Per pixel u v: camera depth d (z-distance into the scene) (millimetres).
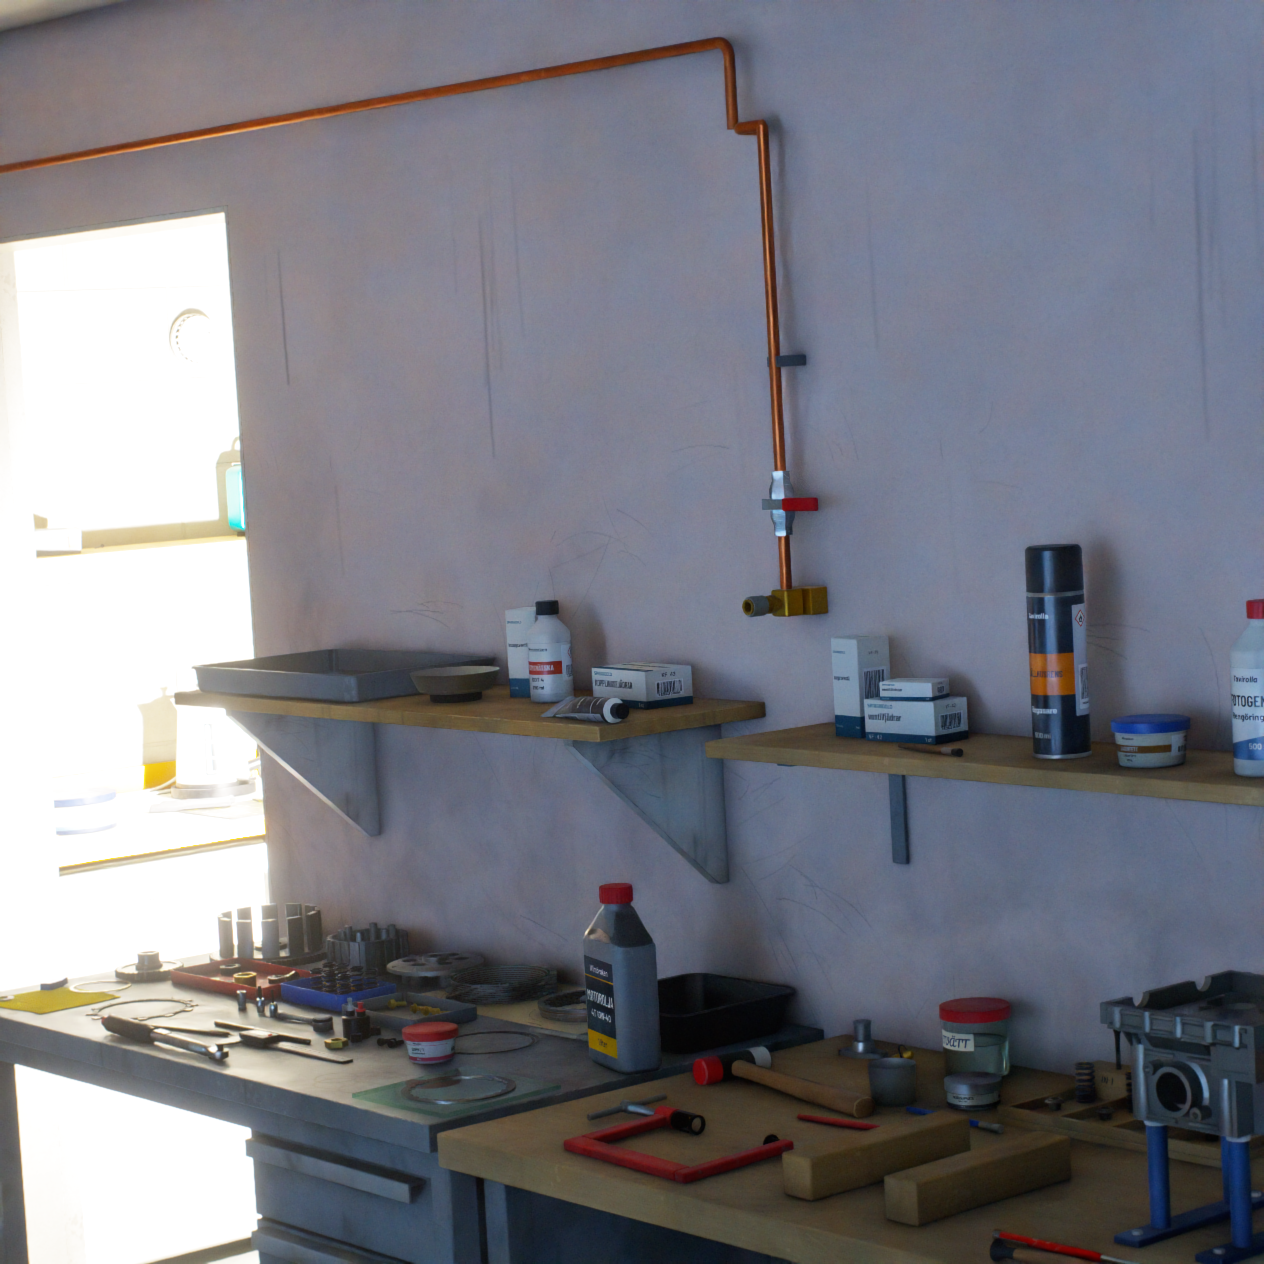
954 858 3826
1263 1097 2917
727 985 4125
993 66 3654
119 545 6815
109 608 6812
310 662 4761
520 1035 4105
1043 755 3495
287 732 4658
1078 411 3603
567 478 4338
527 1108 3732
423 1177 3766
